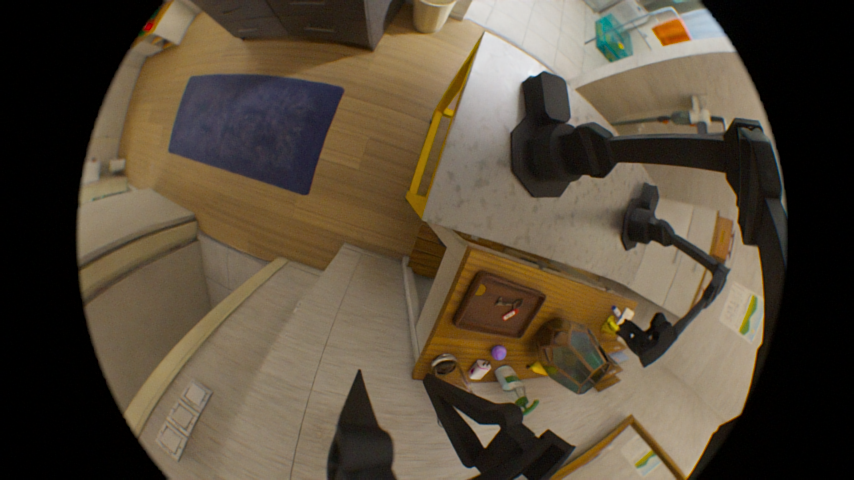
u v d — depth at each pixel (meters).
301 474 0.129
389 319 0.643
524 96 0.369
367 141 0.998
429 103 0.998
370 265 0.996
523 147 0.394
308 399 0.277
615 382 0.498
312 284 0.980
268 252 1.034
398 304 0.754
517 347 0.460
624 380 0.553
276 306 0.701
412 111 0.996
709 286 0.179
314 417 0.243
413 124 1.017
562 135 0.313
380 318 0.630
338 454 0.057
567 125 0.323
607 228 0.519
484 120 0.374
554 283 0.424
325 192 1.024
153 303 0.391
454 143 0.377
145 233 0.370
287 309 0.722
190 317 0.734
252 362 0.414
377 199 1.090
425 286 1.000
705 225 0.549
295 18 0.491
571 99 0.389
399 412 0.329
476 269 0.372
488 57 0.334
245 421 0.156
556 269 1.079
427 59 0.918
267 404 0.214
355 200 1.069
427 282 1.056
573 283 0.441
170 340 0.479
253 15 0.366
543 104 0.335
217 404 0.218
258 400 0.209
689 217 0.693
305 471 0.138
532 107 0.371
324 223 1.066
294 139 0.904
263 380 0.253
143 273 0.335
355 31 0.644
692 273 0.617
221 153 0.795
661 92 0.506
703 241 0.558
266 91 0.773
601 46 0.947
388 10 0.658
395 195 1.103
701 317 0.521
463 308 0.367
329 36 0.684
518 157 0.398
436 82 0.968
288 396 0.255
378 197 1.088
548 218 0.461
